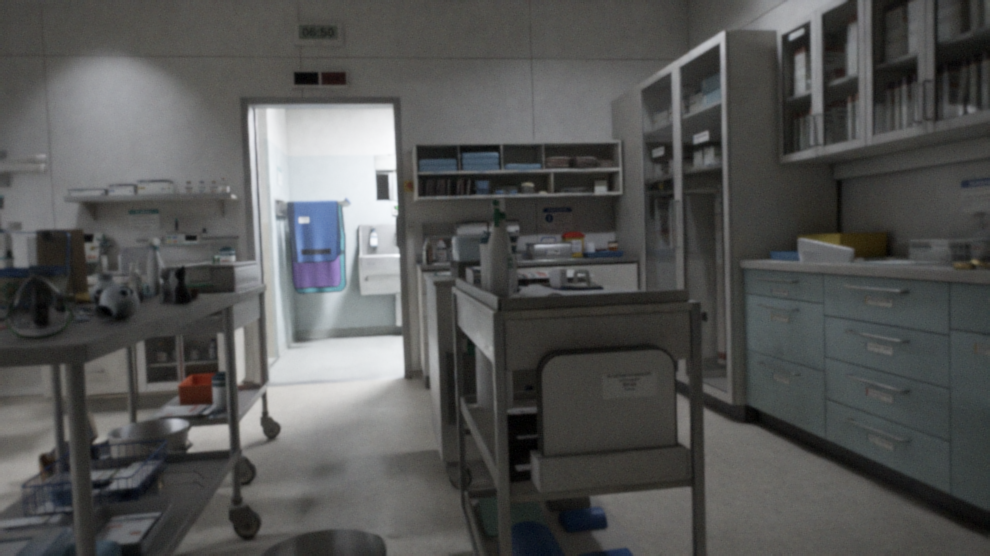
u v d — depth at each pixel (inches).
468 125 213.09
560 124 217.63
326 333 315.00
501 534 58.64
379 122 315.20
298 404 182.54
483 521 84.05
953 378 94.40
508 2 213.56
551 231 218.51
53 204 195.55
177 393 184.37
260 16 202.28
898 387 104.76
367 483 120.19
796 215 150.34
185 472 89.33
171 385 181.44
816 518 99.10
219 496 116.38
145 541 67.70
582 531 81.84
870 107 120.47
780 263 133.06
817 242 129.14
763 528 96.39
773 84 148.32
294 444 145.57
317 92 205.64
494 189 210.83
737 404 149.87
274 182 269.44
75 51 194.85
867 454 112.25
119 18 196.32
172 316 68.39
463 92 212.45
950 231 123.07
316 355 263.85
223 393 131.34
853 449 115.61
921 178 129.19
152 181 192.01
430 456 134.15
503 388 58.17
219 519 106.44
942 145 121.43
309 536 66.46
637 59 220.85
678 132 170.91
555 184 217.64
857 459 118.93
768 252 149.64
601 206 220.77
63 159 195.44
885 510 101.06
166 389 181.28
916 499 104.72
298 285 276.20
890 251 136.71
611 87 219.77
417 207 211.60
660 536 94.99
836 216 151.85
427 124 211.11
